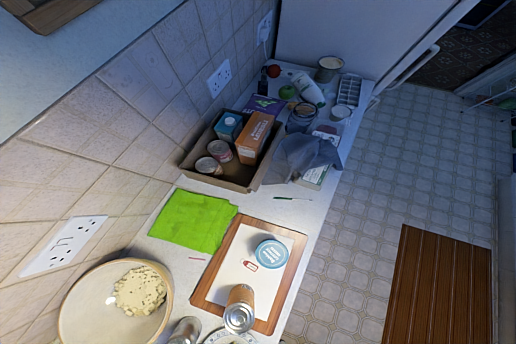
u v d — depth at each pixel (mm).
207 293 508
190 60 428
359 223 1434
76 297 435
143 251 564
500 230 1394
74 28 227
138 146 412
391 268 1307
